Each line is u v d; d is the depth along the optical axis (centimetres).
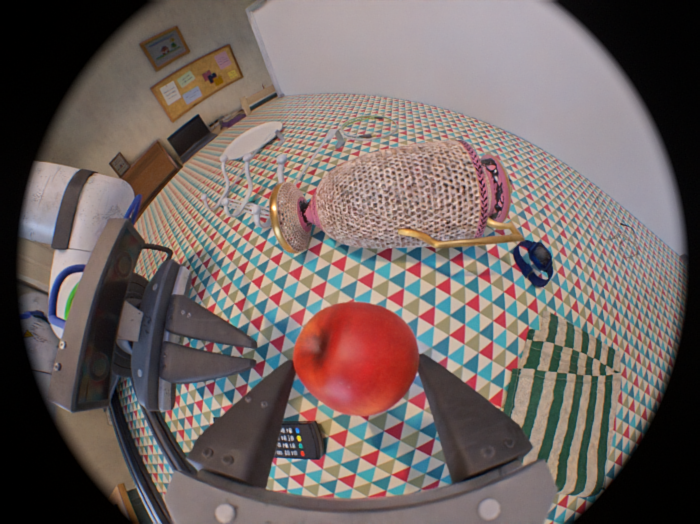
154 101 76.1
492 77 31.7
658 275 14.5
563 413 12.2
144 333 9.5
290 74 67.1
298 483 16.7
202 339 11.0
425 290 26.6
